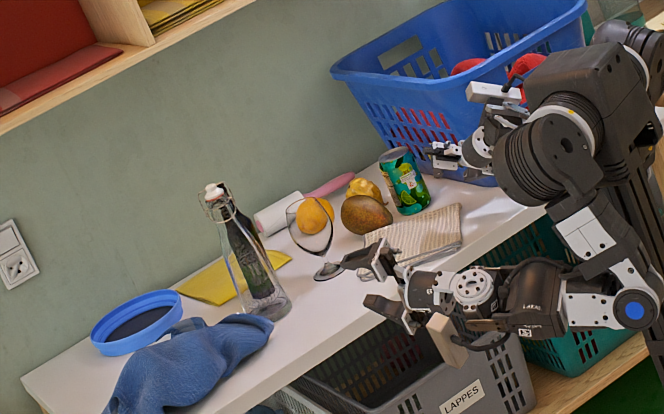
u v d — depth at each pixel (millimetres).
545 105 1818
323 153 2842
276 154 2794
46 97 2295
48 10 2545
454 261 2302
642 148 2048
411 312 1925
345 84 2853
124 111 2640
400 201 2530
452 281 1861
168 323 2484
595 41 1980
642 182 1930
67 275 2614
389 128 2828
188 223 2718
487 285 1834
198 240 2731
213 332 2252
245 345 2209
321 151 2840
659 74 1993
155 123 2670
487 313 1845
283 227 2739
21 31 2525
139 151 2660
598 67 1813
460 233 2350
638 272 1744
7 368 2575
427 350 2810
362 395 2749
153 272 2693
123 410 2184
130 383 2181
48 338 2607
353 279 2375
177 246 2711
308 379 2543
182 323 2377
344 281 2383
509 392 2577
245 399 2145
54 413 2374
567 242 1768
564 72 1837
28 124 2557
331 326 2237
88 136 2611
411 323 1954
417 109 2542
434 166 2300
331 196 2807
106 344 2471
